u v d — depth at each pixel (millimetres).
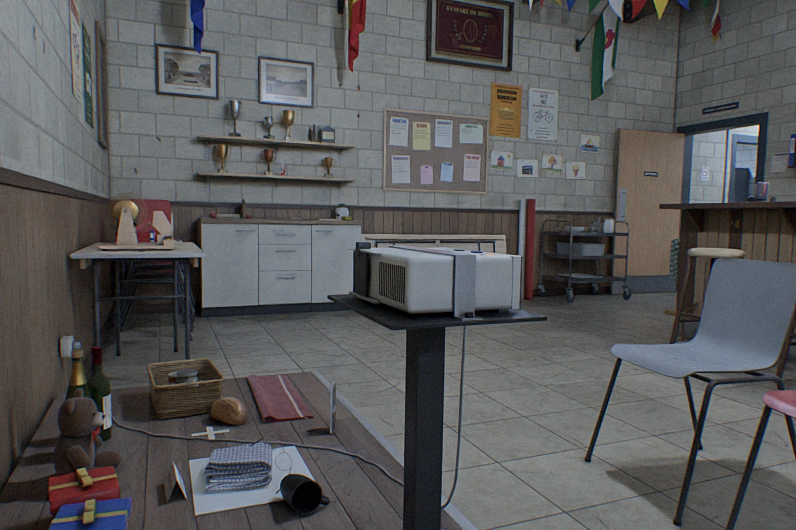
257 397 2251
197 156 5435
